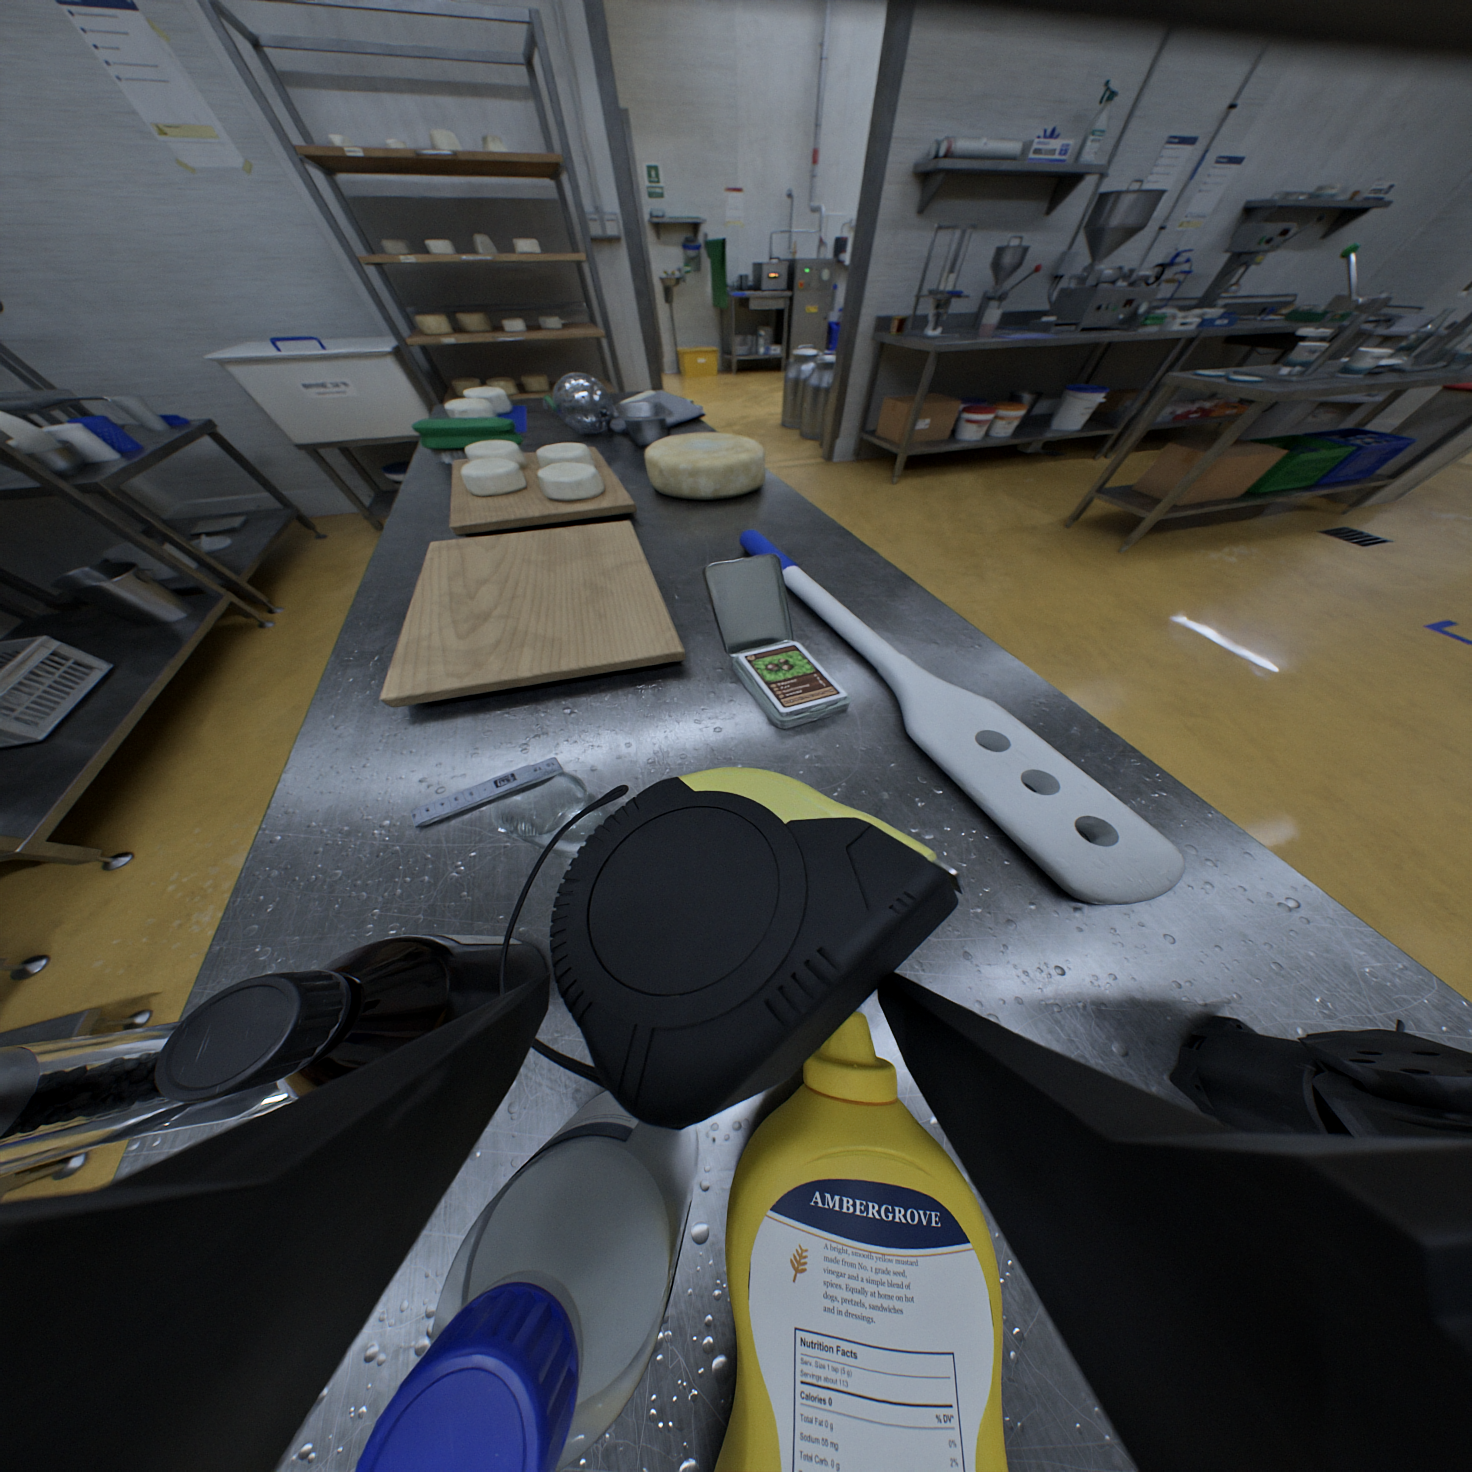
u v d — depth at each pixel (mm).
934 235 2119
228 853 1128
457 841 290
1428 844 1121
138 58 1388
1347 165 2546
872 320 2565
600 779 324
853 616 426
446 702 382
